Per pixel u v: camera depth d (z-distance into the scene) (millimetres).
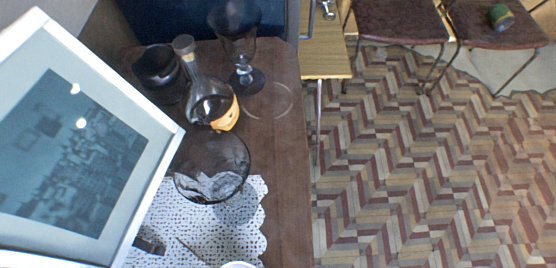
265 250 456
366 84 1784
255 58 662
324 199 1434
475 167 1485
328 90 1766
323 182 1477
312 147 1456
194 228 475
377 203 1412
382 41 1354
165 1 673
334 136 1607
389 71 1835
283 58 660
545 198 1383
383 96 1735
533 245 1271
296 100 599
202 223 480
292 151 542
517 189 1413
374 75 1819
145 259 449
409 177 1473
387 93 1746
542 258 1242
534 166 1474
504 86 1613
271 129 567
